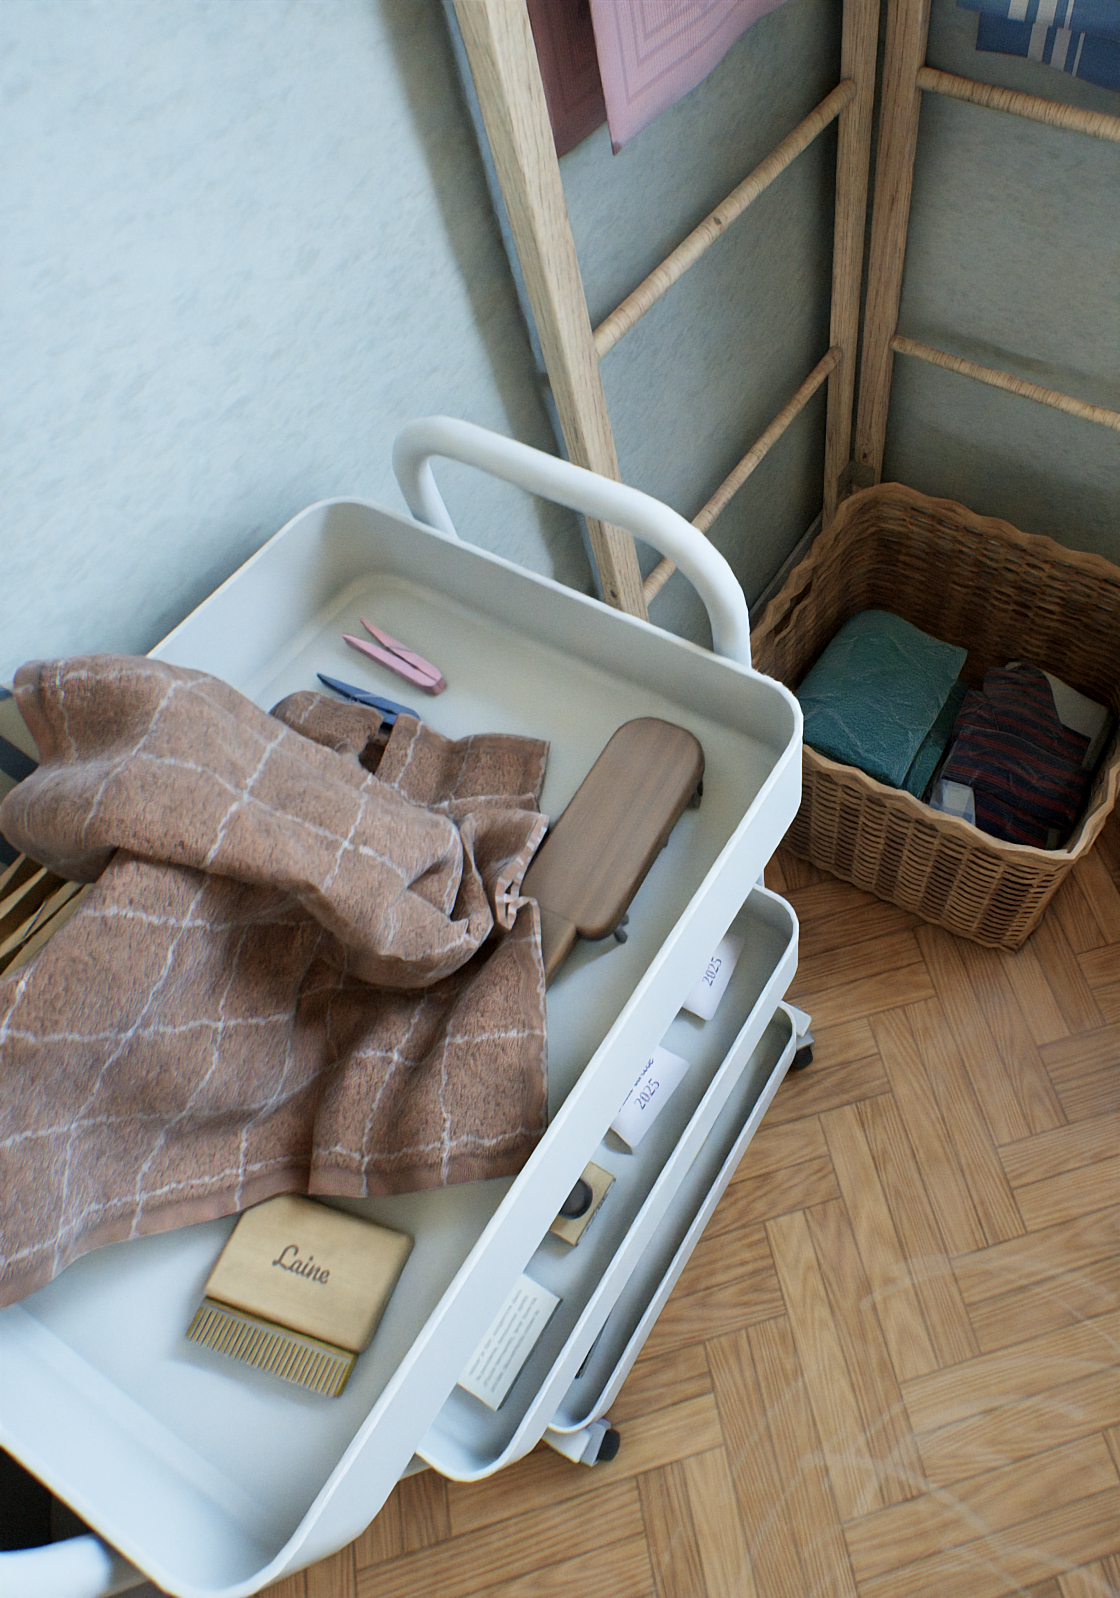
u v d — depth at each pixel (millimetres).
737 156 834
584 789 480
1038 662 1307
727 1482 901
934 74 886
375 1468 346
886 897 1180
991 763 1133
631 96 593
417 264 576
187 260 455
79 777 349
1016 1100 1068
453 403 652
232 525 537
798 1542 877
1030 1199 1017
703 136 778
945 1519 884
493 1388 611
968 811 1119
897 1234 1003
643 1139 696
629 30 568
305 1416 382
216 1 419
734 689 498
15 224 388
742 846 445
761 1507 891
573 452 747
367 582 598
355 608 590
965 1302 971
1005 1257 990
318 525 552
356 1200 421
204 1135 406
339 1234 404
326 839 375
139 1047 349
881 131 945
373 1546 882
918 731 1145
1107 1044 1097
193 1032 369
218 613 518
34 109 378
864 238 1108
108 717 367
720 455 1050
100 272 423
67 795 341
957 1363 945
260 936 396
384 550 579
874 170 1040
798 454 1254
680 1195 934
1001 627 1287
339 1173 403
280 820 365
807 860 1219
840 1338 957
